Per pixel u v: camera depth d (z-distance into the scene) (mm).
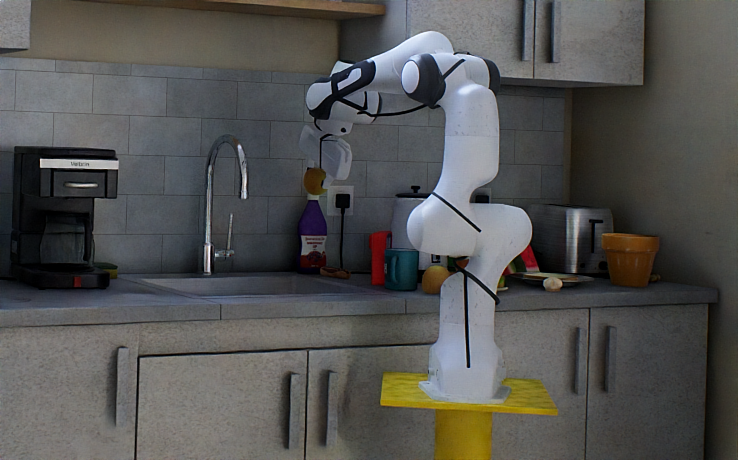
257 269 3518
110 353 2733
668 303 3315
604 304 3229
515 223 2731
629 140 3744
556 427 3203
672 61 3607
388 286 3168
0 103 3235
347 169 3267
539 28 3506
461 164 2731
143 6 3402
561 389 3211
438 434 2746
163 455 2779
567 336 3219
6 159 3240
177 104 3428
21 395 2654
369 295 3040
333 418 2909
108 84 3351
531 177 3891
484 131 2726
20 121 3256
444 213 2722
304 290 3374
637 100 3721
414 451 3035
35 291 2924
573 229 3558
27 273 3008
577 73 3557
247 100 3511
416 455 3037
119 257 3358
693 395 3387
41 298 2801
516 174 3869
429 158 3744
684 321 3376
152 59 3411
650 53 3683
